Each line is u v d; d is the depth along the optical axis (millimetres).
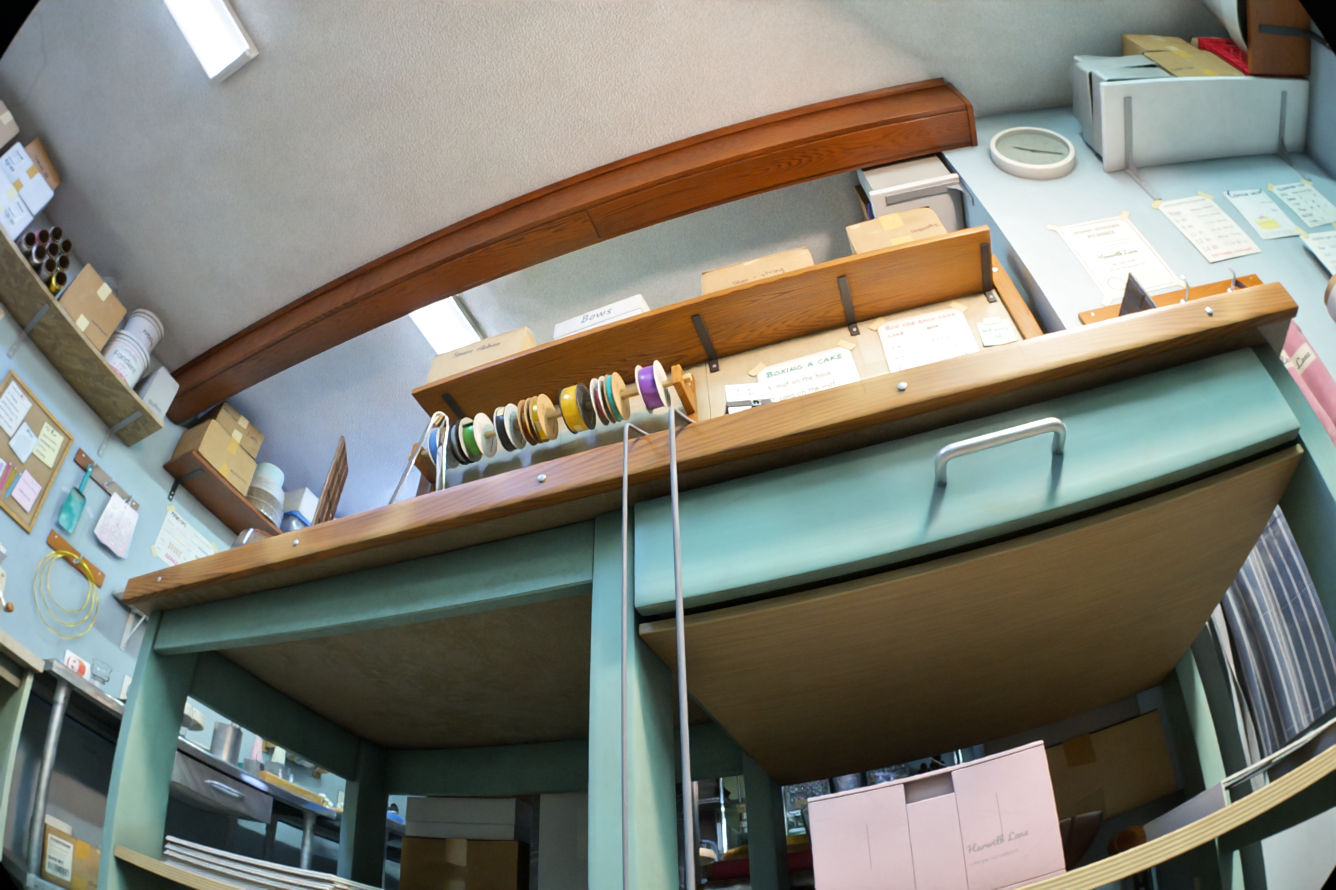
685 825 353
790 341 1565
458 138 1866
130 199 1810
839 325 1537
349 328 2164
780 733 746
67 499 1787
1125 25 1477
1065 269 1328
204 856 579
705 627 535
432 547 665
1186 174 1382
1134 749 827
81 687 1252
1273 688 655
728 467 585
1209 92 1224
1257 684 692
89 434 1970
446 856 1108
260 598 729
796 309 1503
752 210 2108
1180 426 451
